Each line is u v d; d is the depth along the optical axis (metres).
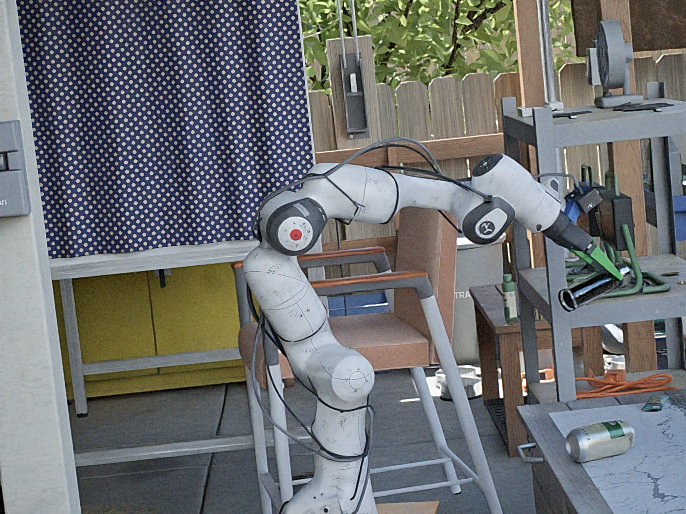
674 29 7.076
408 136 7.412
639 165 5.214
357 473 3.352
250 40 5.037
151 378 7.003
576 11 7.040
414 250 4.673
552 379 6.418
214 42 5.036
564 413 3.508
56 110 5.052
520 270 4.222
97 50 5.027
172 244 5.135
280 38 5.050
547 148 3.583
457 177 7.439
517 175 3.279
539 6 7.234
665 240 4.242
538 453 3.470
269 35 5.037
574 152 7.440
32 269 2.222
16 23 2.244
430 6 8.982
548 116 3.574
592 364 5.441
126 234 5.093
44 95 5.048
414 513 3.472
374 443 5.852
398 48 9.124
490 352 6.214
